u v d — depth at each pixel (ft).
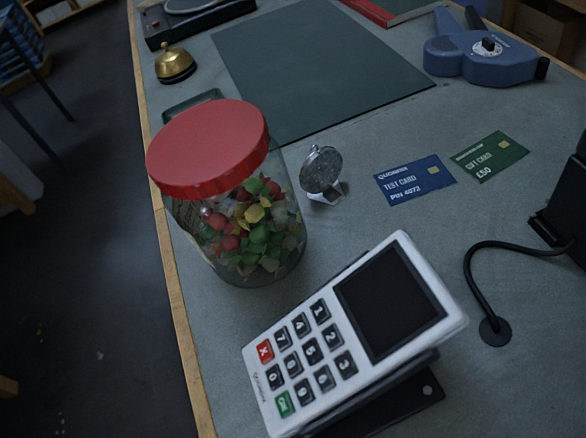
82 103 9.094
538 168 1.369
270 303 1.267
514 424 0.907
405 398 0.983
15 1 12.615
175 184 0.911
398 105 1.742
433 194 1.397
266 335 0.977
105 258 5.697
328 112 1.790
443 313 0.740
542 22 5.357
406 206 1.390
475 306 1.117
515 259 1.177
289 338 0.924
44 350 4.907
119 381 4.429
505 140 1.480
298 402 0.853
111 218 6.215
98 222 6.228
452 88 1.744
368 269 0.873
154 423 4.044
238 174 0.928
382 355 0.780
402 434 0.954
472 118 1.597
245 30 2.544
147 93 2.320
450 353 1.052
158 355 4.544
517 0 5.707
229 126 1.006
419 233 1.310
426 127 1.617
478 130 1.547
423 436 0.940
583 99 1.539
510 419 0.916
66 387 4.507
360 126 1.704
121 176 6.848
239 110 1.042
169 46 2.696
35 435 4.185
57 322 5.151
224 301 1.307
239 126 0.996
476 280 1.165
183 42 2.682
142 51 2.760
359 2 2.363
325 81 1.954
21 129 9.118
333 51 2.126
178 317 1.304
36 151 8.207
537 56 1.577
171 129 1.058
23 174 6.667
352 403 0.805
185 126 1.052
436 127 1.606
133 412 4.163
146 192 6.414
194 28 2.669
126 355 4.626
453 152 1.501
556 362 0.970
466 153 1.479
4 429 4.298
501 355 1.016
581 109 1.506
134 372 4.466
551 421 0.889
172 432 3.950
